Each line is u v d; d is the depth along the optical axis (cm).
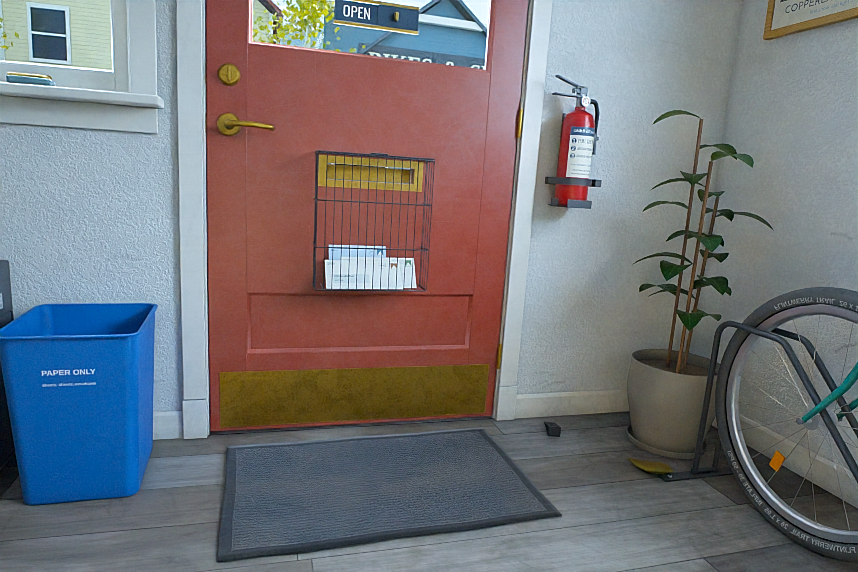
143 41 154.7
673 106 205.6
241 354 181.0
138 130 159.0
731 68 209.1
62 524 133.0
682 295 223.5
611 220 208.0
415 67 177.9
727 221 211.9
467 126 186.3
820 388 175.5
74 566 119.5
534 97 188.7
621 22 193.6
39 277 160.8
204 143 165.7
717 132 212.9
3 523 131.7
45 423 135.4
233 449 173.4
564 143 187.1
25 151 153.7
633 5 193.5
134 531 132.5
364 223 183.5
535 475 171.2
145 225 165.7
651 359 207.9
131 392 140.3
